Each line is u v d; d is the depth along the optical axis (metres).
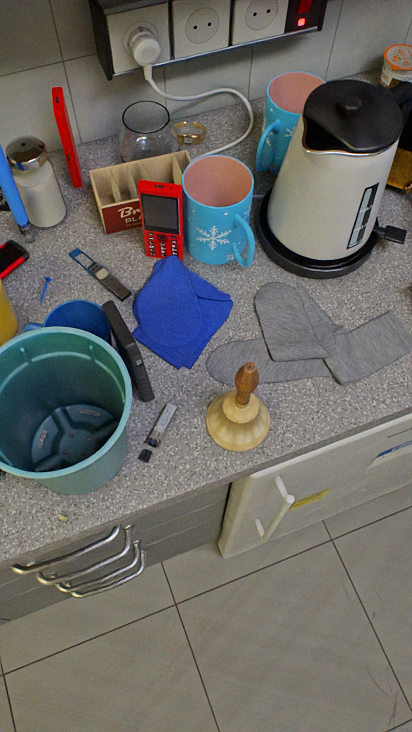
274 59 0.935
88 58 0.815
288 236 0.788
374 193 0.711
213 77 0.922
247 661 1.414
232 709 1.367
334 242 0.769
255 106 0.986
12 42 0.755
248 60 0.918
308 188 0.705
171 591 1.485
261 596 1.482
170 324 0.778
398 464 1.156
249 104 0.959
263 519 1.114
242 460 0.704
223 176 0.799
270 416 0.731
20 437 0.672
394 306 0.808
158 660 1.411
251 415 0.672
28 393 0.661
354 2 0.896
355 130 0.647
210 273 0.828
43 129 0.888
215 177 0.802
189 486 0.689
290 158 0.716
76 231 0.858
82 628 1.441
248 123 0.967
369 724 1.357
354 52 0.983
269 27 0.822
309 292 0.816
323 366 0.761
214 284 0.819
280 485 0.802
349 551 1.536
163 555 1.298
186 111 0.961
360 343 0.778
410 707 1.376
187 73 0.897
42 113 0.863
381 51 1.003
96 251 0.842
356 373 0.752
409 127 0.940
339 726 1.355
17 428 0.663
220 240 0.783
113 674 1.396
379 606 1.475
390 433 0.845
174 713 1.361
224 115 0.974
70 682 1.387
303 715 1.364
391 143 0.650
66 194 0.890
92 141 0.942
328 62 0.982
